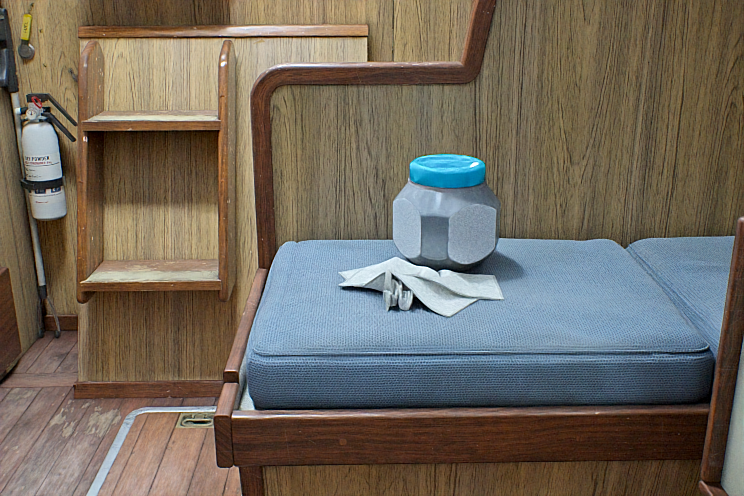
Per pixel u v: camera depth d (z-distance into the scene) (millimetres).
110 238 1914
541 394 1047
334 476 1094
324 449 1037
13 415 1819
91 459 1656
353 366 1030
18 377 1989
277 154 1406
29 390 1927
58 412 1831
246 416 1024
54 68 2030
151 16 1995
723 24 1352
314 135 1397
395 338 1045
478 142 1407
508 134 1404
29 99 1987
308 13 2001
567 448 1045
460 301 1137
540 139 1408
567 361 1036
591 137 1409
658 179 1435
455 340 1047
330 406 1054
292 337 1050
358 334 1052
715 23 1351
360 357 1034
